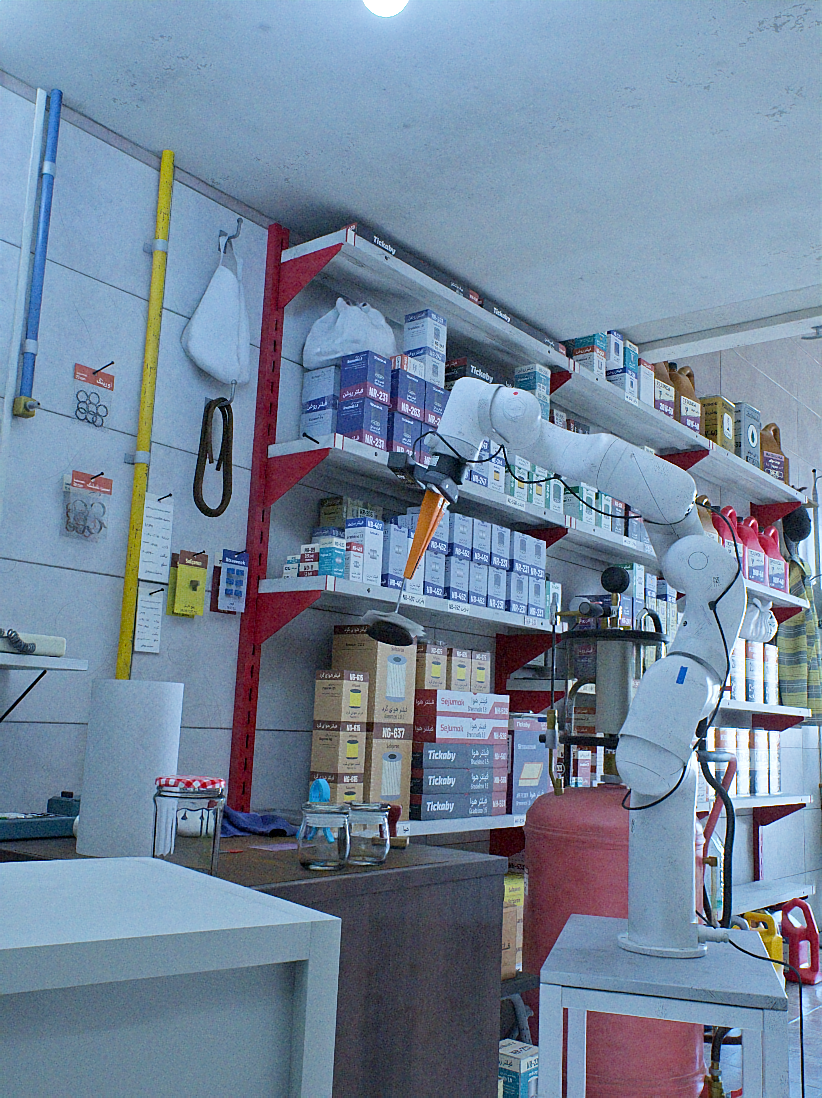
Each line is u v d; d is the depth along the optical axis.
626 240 2.497
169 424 2.195
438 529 2.519
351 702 2.267
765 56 1.808
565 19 1.736
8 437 1.898
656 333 3.438
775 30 1.742
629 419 3.589
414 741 2.506
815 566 5.351
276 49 1.848
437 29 1.775
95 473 2.046
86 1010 0.658
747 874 4.449
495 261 2.641
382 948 1.347
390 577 2.378
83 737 1.986
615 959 1.430
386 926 1.356
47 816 1.560
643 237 2.478
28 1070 0.635
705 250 2.531
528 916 2.349
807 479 5.412
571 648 3.432
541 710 2.988
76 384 2.026
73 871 0.914
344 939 1.293
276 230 2.445
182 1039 0.693
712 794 3.819
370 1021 1.321
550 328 3.065
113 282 2.109
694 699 1.449
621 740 1.487
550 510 2.937
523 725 2.762
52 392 1.984
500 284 2.777
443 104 1.986
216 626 2.258
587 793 2.345
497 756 2.660
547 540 3.047
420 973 1.403
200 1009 0.702
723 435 4.133
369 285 2.621
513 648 3.063
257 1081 0.721
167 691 1.426
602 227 2.438
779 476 4.553
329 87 1.950
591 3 1.696
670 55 1.816
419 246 2.578
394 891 1.373
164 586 2.157
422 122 2.048
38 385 1.962
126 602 2.039
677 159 2.139
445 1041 1.435
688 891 1.496
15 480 1.912
